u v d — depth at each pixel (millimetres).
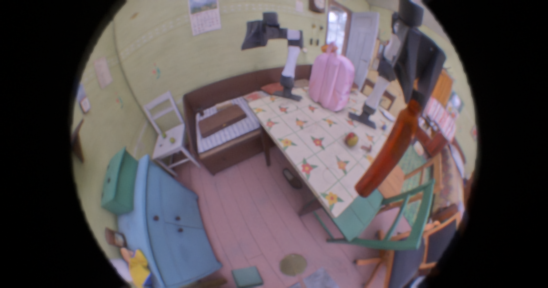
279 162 1299
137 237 166
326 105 649
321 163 435
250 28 265
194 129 1071
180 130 1041
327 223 850
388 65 251
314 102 722
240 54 1106
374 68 1662
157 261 158
